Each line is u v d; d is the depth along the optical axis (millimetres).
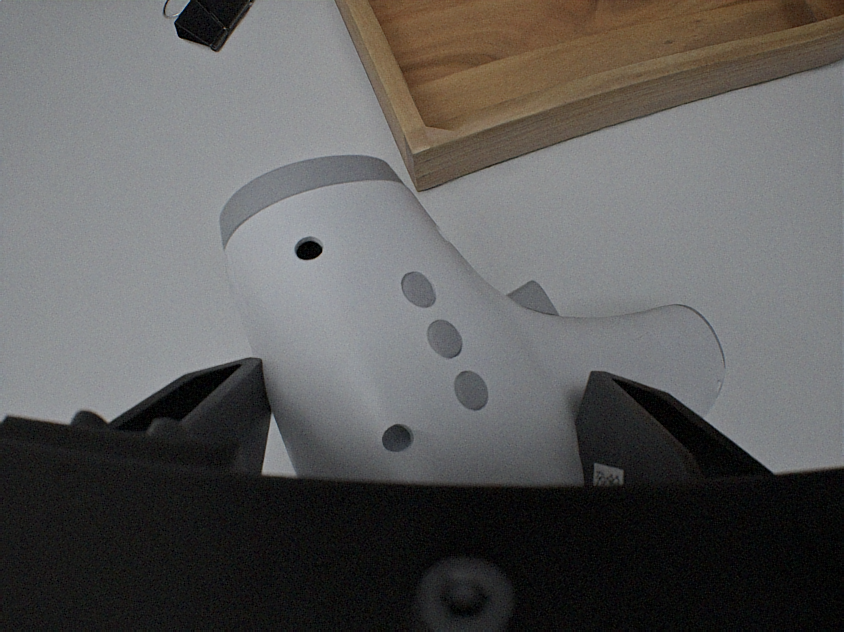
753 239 254
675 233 256
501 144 234
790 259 253
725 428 246
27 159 275
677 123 262
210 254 263
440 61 258
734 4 258
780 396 246
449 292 103
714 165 259
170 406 84
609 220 258
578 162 262
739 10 257
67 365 261
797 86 262
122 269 265
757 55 214
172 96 274
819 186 256
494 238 259
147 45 278
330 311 92
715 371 167
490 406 96
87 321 263
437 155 220
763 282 252
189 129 271
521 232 259
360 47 241
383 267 97
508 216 260
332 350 90
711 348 169
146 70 276
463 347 98
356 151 266
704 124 262
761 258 253
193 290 262
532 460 95
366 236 98
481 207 261
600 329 138
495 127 212
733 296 252
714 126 261
